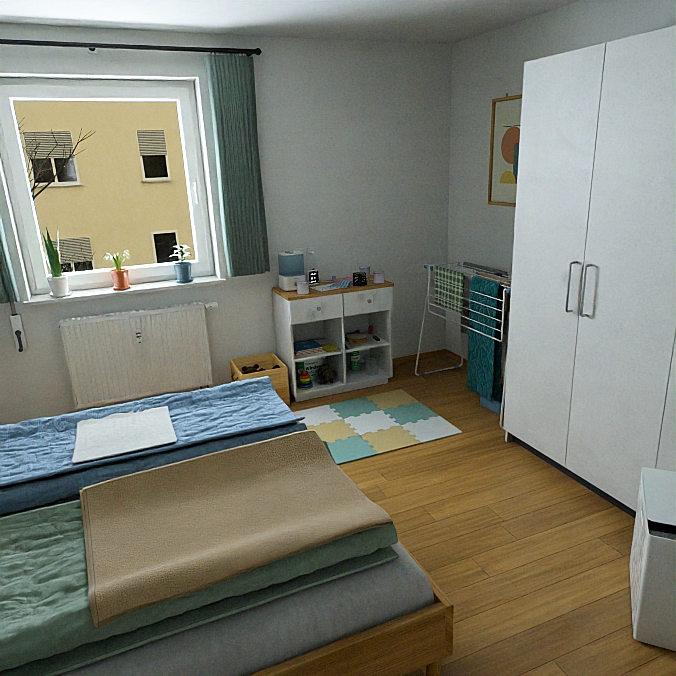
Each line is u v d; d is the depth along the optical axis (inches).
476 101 161.83
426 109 170.21
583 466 114.19
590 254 104.19
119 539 68.26
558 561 97.18
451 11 129.58
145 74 138.68
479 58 157.94
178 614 59.53
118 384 152.42
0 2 110.02
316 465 82.41
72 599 60.49
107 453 89.14
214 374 166.08
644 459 100.49
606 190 98.91
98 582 61.13
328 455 84.51
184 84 148.59
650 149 90.25
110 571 62.91
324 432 144.56
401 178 173.00
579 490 116.85
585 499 113.82
